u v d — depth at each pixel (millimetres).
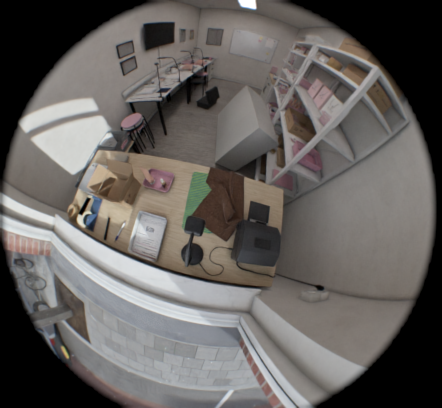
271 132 1185
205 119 2069
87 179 598
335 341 102
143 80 1163
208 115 2114
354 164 542
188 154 1804
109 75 592
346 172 624
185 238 636
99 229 569
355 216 519
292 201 1337
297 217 1183
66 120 438
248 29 950
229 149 1394
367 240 392
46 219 330
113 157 701
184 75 1428
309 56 391
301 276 875
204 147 1874
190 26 807
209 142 1915
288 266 1101
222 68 2395
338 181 705
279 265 1257
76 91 340
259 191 762
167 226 639
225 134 1549
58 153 513
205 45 1630
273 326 293
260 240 526
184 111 2087
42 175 375
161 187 688
